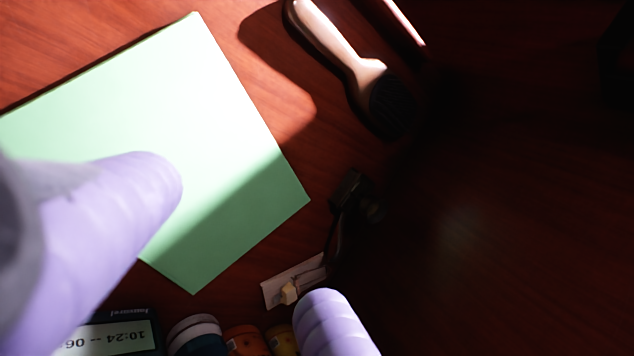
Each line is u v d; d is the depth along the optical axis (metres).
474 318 0.351
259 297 0.425
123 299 0.314
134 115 0.245
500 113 0.403
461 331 0.355
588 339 0.286
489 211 0.375
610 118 0.325
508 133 0.389
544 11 0.406
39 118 0.215
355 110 0.384
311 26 0.289
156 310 0.341
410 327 0.395
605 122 0.327
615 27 0.255
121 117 0.241
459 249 0.385
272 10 0.281
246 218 0.346
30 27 0.203
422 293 0.398
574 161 0.334
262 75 0.301
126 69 0.230
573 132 0.343
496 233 0.363
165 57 0.241
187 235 0.314
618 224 0.296
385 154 0.449
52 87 0.220
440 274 0.391
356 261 0.481
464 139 0.425
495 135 0.399
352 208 0.422
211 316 0.382
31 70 0.211
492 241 0.363
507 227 0.357
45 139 0.221
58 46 0.213
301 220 0.409
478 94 0.432
